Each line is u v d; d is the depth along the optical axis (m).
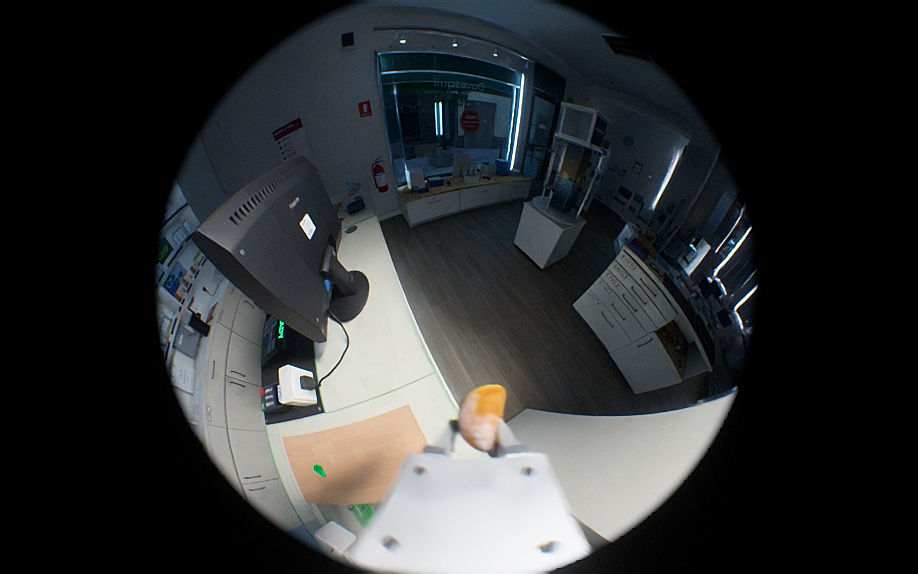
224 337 0.434
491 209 2.594
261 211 0.130
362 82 0.814
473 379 1.128
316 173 0.305
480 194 2.341
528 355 1.220
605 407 0.842
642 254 0.640
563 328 1.341
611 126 1.884
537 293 1.583
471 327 1.388
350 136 1.298
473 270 1.770
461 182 2.249
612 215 2.994
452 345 1.295
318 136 1.065
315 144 1.115
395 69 0.832
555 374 1.101
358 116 1.149
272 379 0.282
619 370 0.999
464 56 0.870
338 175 1.589
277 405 0.214
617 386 0.926
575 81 1.273
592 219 2.671
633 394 0.827
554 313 1.440
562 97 1.635
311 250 0.278
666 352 0.515
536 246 1.647
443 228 2.245
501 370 1.161
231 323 0.547
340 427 0.250
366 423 0.267
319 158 1.276
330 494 0.120
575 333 1.301
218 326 0.399
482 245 2.017
